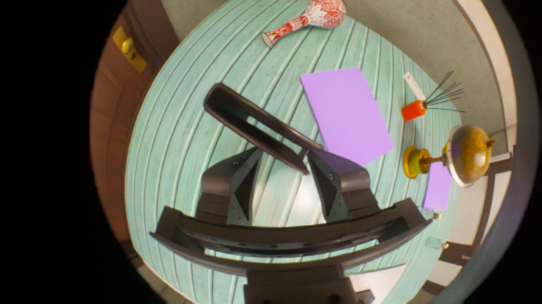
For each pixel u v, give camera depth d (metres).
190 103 0.227
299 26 0.292
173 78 0.220
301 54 0.325
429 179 0.343
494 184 0.402
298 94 0.297
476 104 0.521
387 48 0.441
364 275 0.220
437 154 0.394
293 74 0.305
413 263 0.270
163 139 0.189
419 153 0.300
